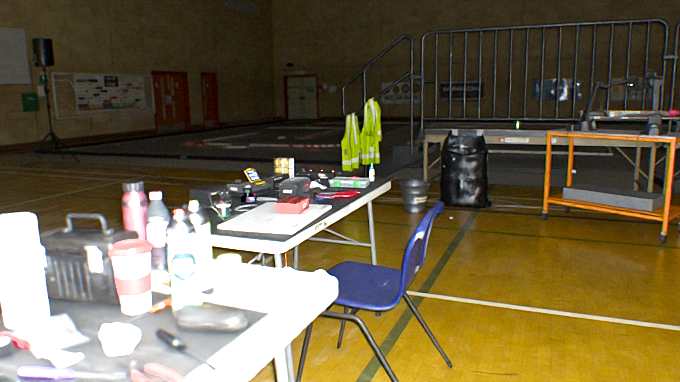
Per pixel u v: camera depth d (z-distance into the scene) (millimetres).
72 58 13961
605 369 2123
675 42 4420
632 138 3929
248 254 3824
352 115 5798
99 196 6227
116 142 13932
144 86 16553
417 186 4923
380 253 3782
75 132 14203
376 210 5173
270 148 11388
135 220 1406
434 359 2256
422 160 8845
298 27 23135
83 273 1109
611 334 2429
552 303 2813
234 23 20982
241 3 20982
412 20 20985
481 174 5107
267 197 2198
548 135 4489
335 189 2391
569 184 4841
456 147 5105
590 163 8086
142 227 1420
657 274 3197
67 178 7731
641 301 2796
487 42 19942
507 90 19964
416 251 1815
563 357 2235
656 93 3963
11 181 7563
